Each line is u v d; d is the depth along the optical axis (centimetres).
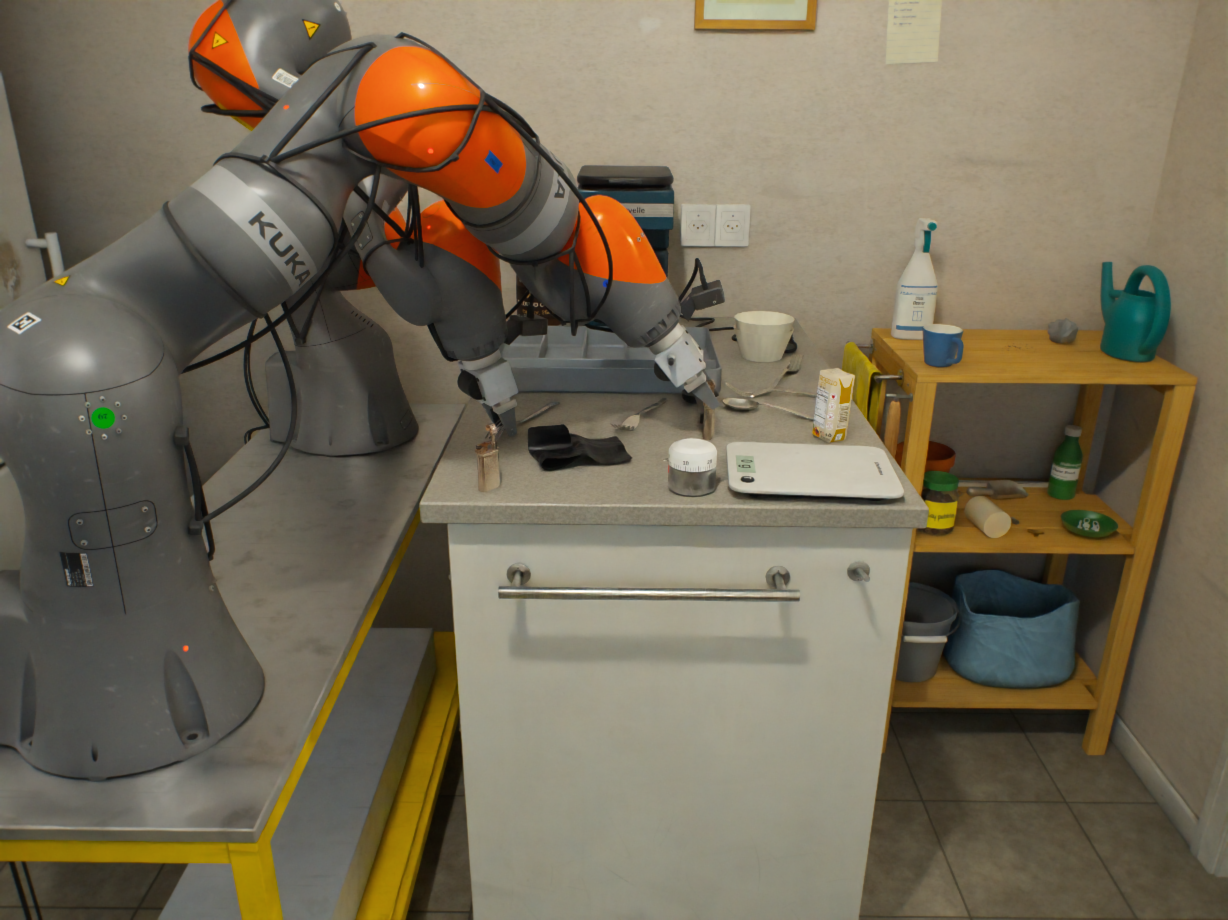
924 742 217.3
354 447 170.9
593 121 198.8
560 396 159.7
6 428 80.8
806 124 198.8
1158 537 202.0
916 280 199.3
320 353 167.5
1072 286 211.2
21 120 199.4
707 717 134.1
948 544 194.5
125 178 203.7
